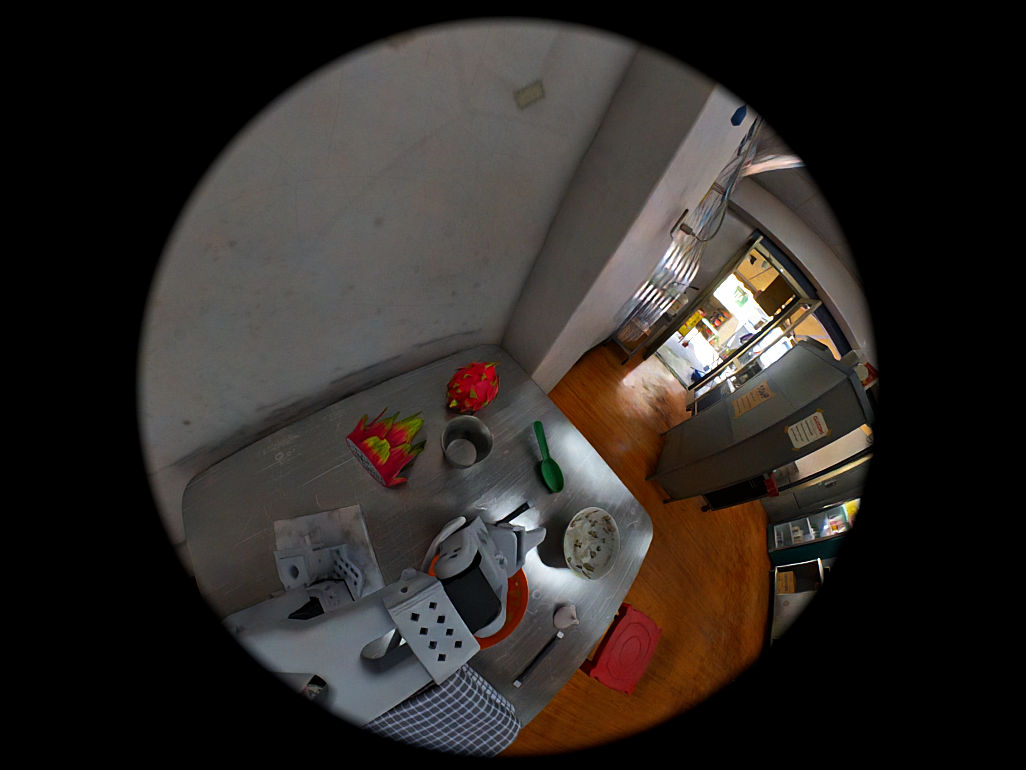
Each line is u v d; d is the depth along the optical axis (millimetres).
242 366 138
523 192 237
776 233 809
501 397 419
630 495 375
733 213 1162
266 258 100
